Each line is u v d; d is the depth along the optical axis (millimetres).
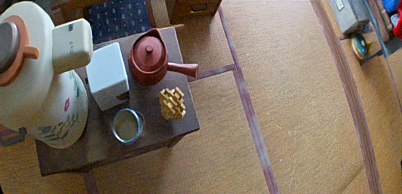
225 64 1222
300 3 1638
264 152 1153
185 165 983
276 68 1350
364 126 1545
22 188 592
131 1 1070
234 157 1085
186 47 1163
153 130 546
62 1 626
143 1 1106
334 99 1480
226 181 1032
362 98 1629
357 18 1588
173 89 554
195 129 592
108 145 487
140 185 875
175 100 529
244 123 1161
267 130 1201
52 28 266
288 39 1464
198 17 1246
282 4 1549
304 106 1350
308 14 1636
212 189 995
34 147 691
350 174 1348
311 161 1252
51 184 685
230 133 1116
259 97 1243
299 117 1311
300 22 1567
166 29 643
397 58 2201
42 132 285
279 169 1157
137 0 1087
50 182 686
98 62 415
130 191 848
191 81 1122
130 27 1033
